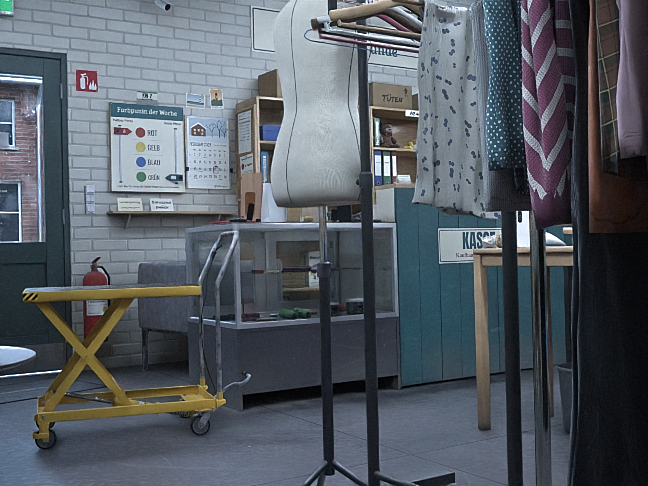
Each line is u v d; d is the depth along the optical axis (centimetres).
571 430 129.4
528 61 132.9
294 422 358.3
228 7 603.4
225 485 262.4
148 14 569.7
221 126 596.3
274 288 467.6
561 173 131.8
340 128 218.0
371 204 210.9
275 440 324.5
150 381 486.3
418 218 446.6
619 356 133.2
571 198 130.8
